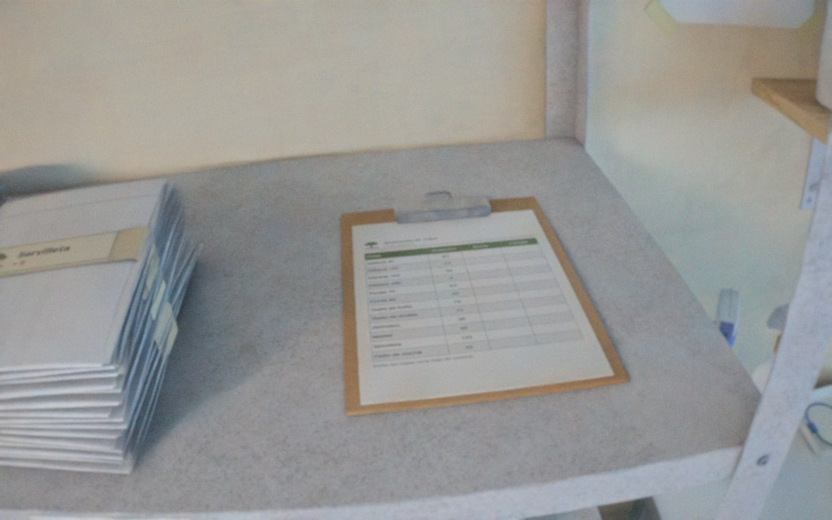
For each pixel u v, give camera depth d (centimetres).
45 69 64.5
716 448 34.1
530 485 33.6
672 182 77.0
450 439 36.9
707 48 68.6
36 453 35.0
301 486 34.6
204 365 43.5
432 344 43.4
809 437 84.8
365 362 42.3
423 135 72.2
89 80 65.8
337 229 57.6
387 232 55.8
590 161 66.2
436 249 53.0
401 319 45.8
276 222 59.4
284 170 68.8
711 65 69.6
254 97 68.6
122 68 65.5
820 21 66.7
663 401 37.7
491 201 59.4
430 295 47.9
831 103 60.3
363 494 33.9
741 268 84.3
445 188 62.8
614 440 35.6
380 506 33.4
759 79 69.7
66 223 45.2
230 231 58.7
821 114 60.1
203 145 70.8
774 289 86.7
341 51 66.8
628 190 77.2
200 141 70.5
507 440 36.5
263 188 65.5
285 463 36.0
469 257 51.8
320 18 64.9
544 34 67.2
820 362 30.8
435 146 71.3
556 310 45.4
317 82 68.3
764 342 91.6
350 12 64.8
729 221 80.3
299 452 36.7
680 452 34.2
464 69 68.7
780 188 78.4
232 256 55.1
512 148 69.8
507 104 70.9
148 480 35.1
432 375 40.9
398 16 65.4
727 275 84.7
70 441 34.3
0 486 34.3
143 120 68.7
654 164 75.6
